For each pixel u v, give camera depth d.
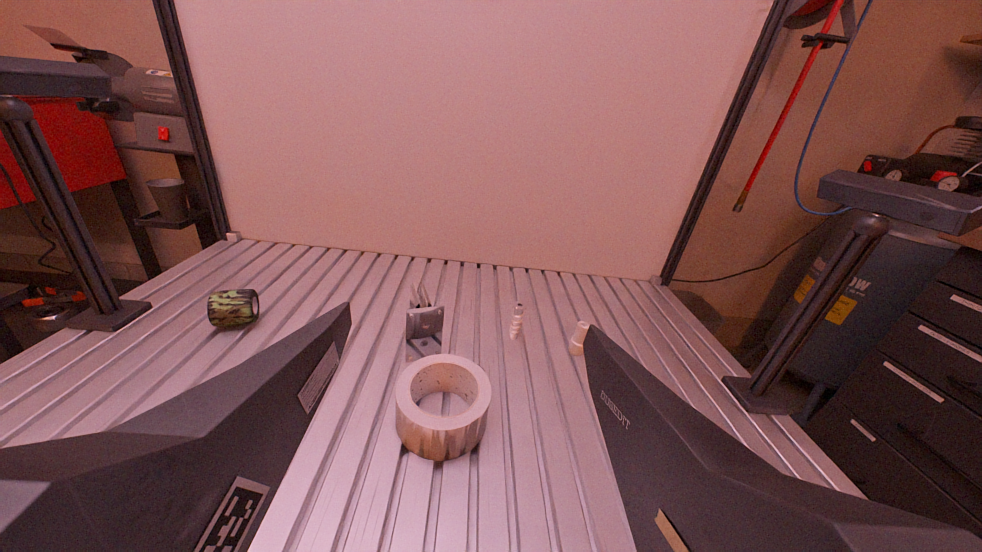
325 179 0.673
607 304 0.679
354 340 0.511
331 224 0.718
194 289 0.553
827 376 1.302
